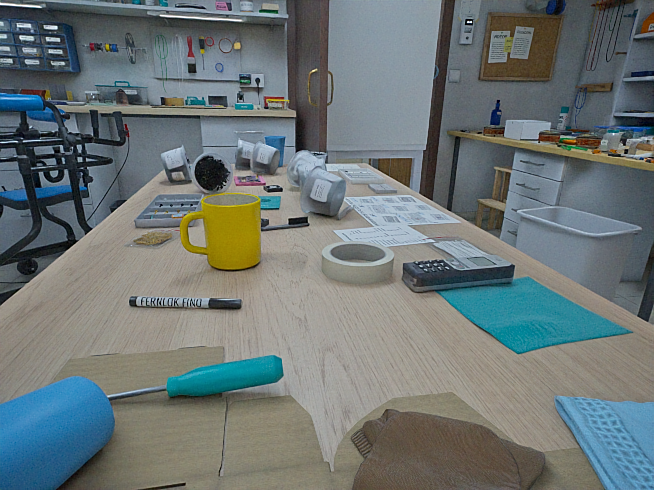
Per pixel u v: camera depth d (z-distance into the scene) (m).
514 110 3.365
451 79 3.185
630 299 2.222
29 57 2.586
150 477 0.261
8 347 0.396
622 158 1.778
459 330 0.436
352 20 2.170
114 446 0.283
